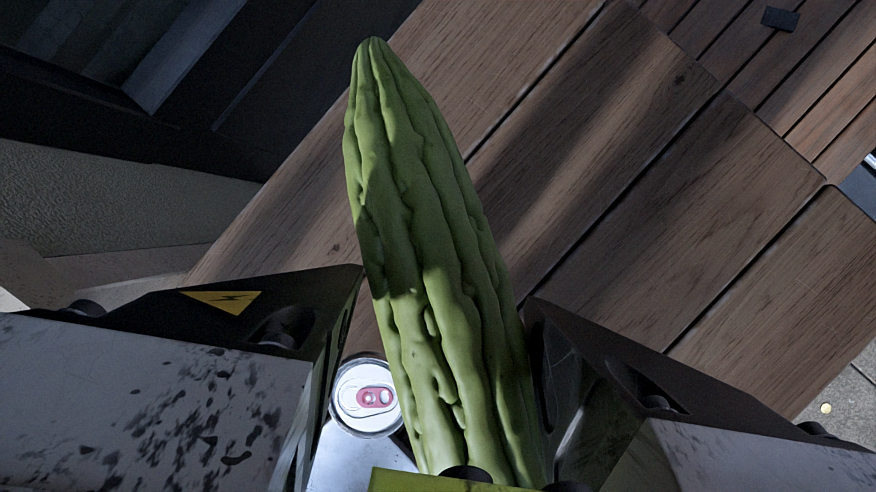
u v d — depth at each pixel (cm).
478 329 10.4
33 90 53.1
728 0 74.6
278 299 8.4
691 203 41.1
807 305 41.0
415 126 11.7
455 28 41.4
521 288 42.1
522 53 41.2
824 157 74.8
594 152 41.3
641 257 41.5
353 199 11.8
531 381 11.2
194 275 43.5
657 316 41.7
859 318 40.9
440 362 10.4
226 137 95.6
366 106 11.8
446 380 10.3
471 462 10.4
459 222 10.9
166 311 6.9
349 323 11.1
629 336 41.9
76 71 111.6
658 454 5.9
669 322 41.7
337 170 42.4
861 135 74.4
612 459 7.0
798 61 74.6
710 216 41.1
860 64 74.1
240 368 5.6
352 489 41.9
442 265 10.4
